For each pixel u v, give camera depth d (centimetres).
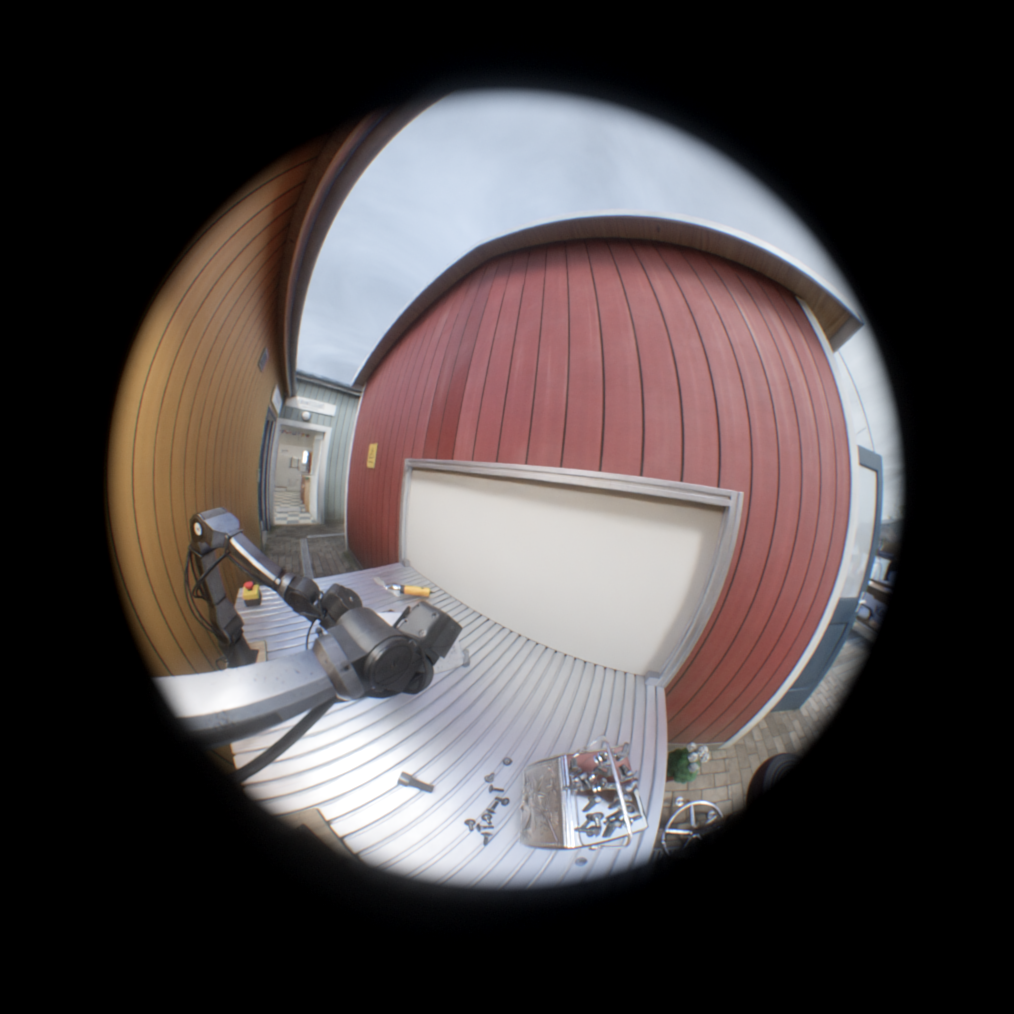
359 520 191.2
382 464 154.1
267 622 23.1
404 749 12.5
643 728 16.4
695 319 36.4
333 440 306.4
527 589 58.8
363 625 10.6
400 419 140.3
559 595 52.8
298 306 51.1
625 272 49.0
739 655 21.5
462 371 102.9
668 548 37.3
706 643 33.0
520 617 59.4
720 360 34.3
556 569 54.0
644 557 40.7
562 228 53.8
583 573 49.5
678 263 30.8
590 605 47.3
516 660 46.2
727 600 32.4
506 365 85.9
